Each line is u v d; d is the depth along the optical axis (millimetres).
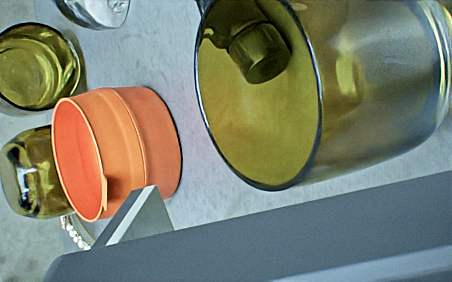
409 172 297
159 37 462
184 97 450
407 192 111
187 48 434
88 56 573
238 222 118
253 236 112
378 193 113
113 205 451
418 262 94
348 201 113
